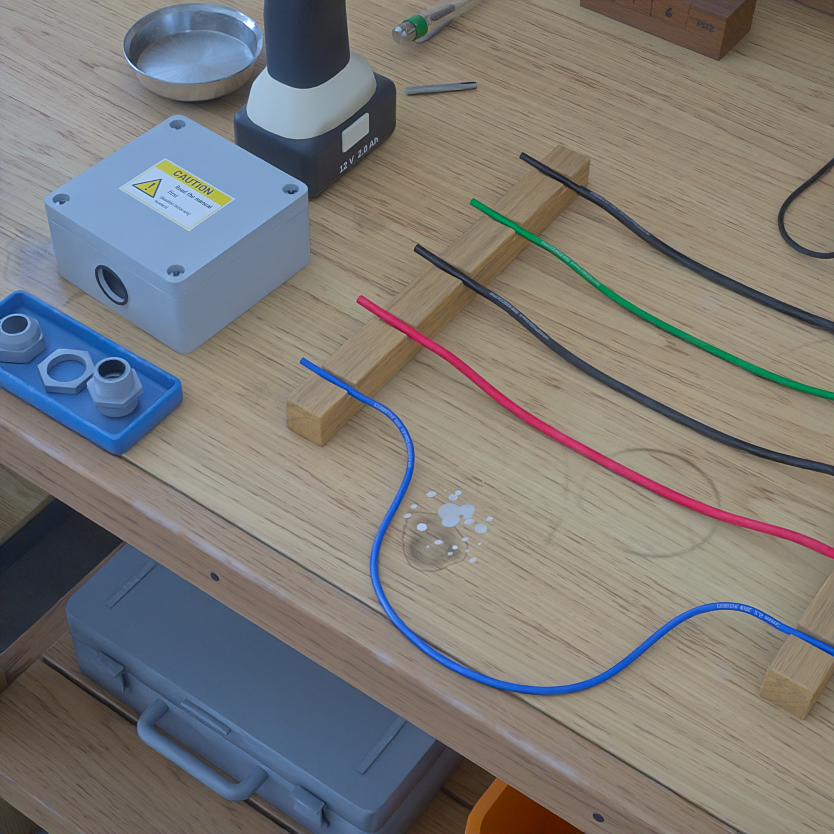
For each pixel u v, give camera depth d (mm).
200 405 781
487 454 763
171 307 782
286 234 822
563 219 884
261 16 1014
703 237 876
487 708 666
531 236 845
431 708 683
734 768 649
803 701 657
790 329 827
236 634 1333
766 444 772
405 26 972
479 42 1000
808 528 736
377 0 1030
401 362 797
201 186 818
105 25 1003
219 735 1306
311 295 837
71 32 997
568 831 1291
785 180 912
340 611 698
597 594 708
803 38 1011
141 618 1342
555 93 965
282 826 1328
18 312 818
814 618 675
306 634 712
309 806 1252
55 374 789
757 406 789
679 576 716
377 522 733
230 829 1314
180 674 1305
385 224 878
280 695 1293
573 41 1003
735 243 873
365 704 1289
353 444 766
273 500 741
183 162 831
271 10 828
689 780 645
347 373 768
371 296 837
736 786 644
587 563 720
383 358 777
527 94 963
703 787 643
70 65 973
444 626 694
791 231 881
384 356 777
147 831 1311
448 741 692
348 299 835
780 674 656
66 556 1813
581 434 774
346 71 870
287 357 805
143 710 1376
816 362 811
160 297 783
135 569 1377
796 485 754
